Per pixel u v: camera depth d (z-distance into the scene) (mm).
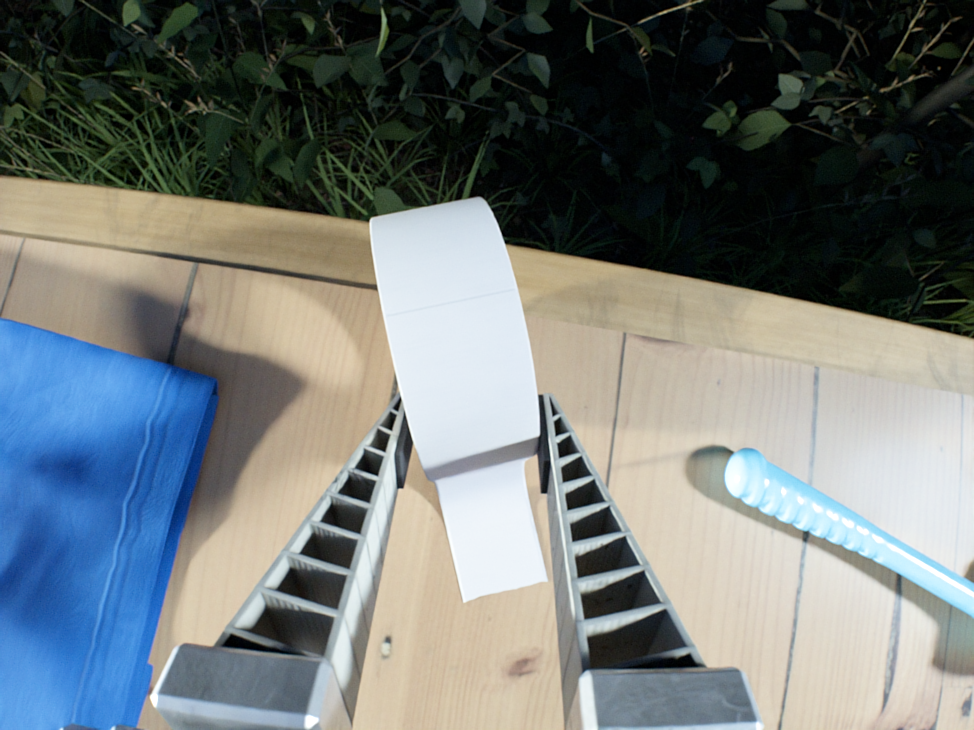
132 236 220
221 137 700
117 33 736
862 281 557
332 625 95
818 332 231
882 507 216
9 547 184
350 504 121
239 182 853
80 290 212
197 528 199
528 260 228
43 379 196
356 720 190
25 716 172
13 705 173
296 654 85
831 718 199
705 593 206
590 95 782
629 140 817
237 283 217
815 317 232
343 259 224
